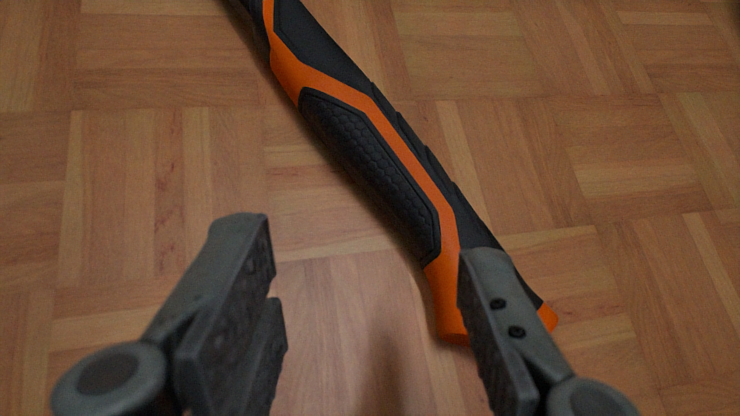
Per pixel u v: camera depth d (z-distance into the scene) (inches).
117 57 8.20
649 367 7.89
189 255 7.05
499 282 4.11
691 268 8.94
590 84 10.47
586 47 10.97
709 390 7.95
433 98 9.34
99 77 7.97
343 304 7.24
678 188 9.72
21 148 7.19
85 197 7.08
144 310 6.60
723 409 7.86
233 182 7.69
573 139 9.67
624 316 8.19
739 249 9.39
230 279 3.42
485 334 3.73
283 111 8.47
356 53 9.40
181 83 8.26
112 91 7.91
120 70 8.11
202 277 3.40
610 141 9.87
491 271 4.26
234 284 3.43
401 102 9.12
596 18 11.50
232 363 3.34
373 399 6.75
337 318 7.13
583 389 3.00
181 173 7.56
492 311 3.80
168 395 2.68
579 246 8.60
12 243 6.60
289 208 7.71
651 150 10.02
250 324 3.78
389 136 7.48
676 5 12.45
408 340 7.22
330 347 6.93
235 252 3.73
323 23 9.55
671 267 8.85
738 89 11.52
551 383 3.19
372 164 7.28
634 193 9.42
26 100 7.52
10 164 7.05
